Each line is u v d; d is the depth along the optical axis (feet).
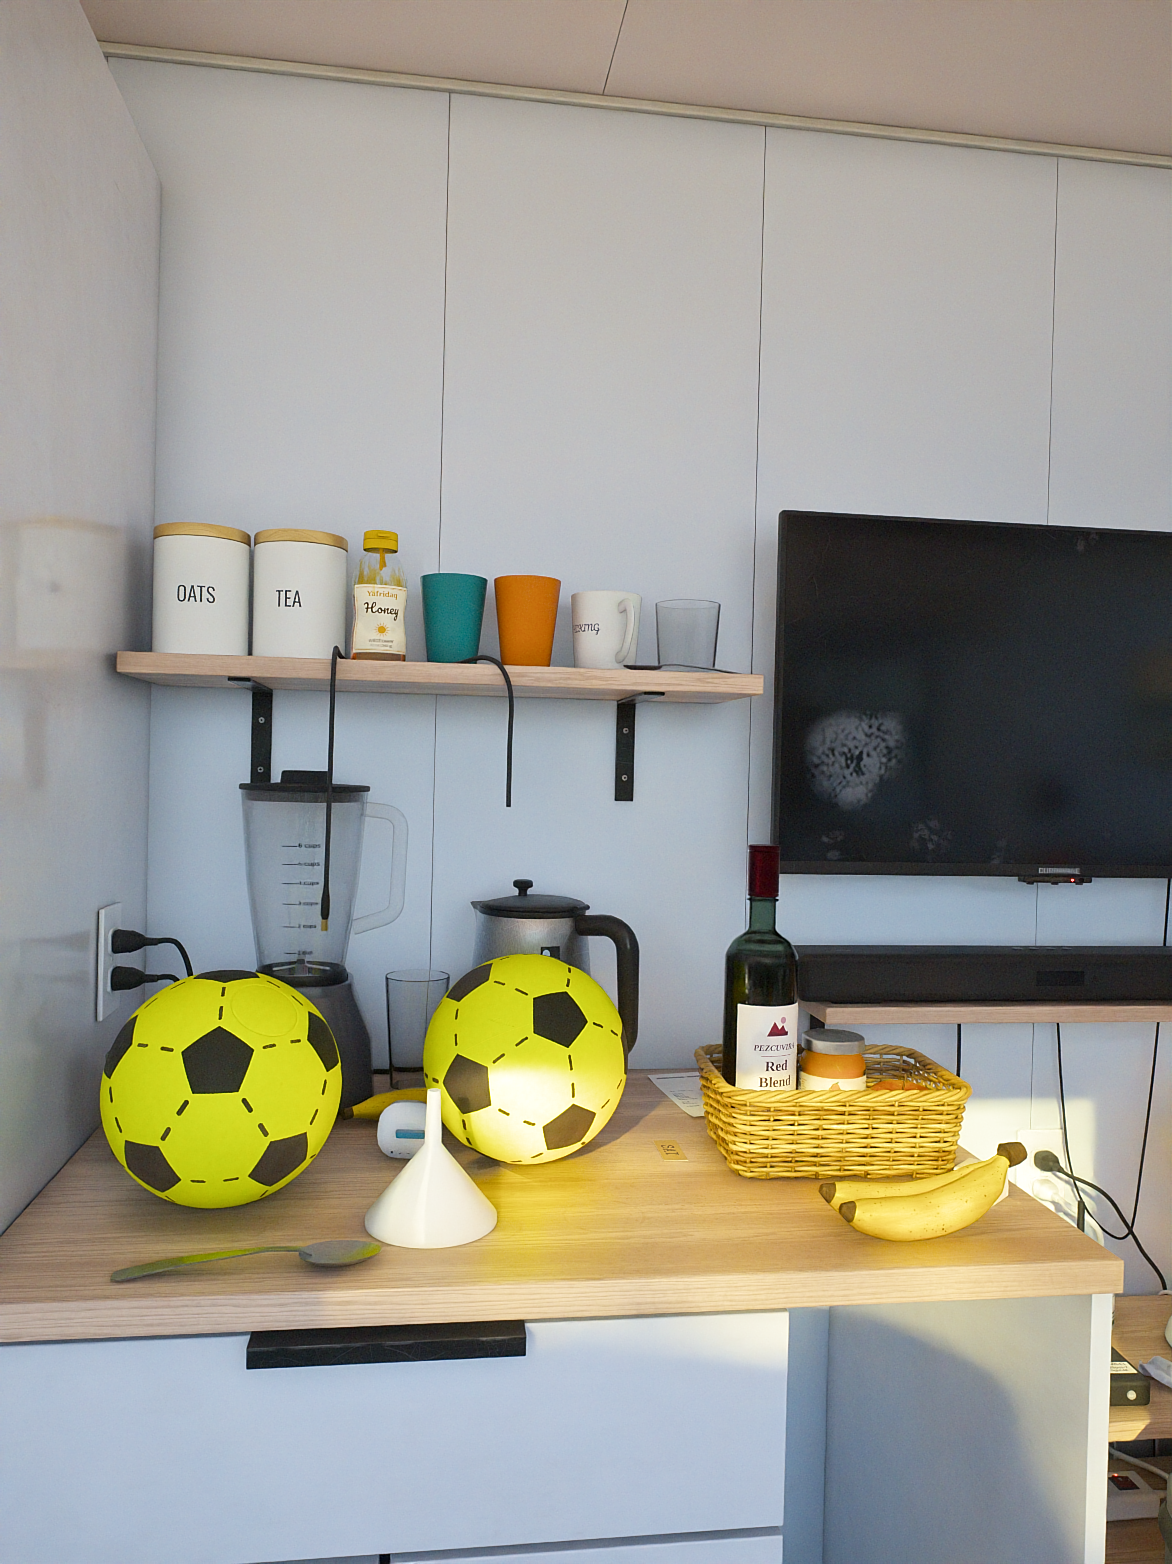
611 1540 2.861
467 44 4.350
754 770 4.819
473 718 4.651
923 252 4.890
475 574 4.644
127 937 3.869
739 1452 2.875
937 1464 3.860
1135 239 5.026
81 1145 3.669
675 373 4.747
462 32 4.279
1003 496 4.957
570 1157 3.653
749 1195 3.361
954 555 4.401
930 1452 3.914
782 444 4.816
